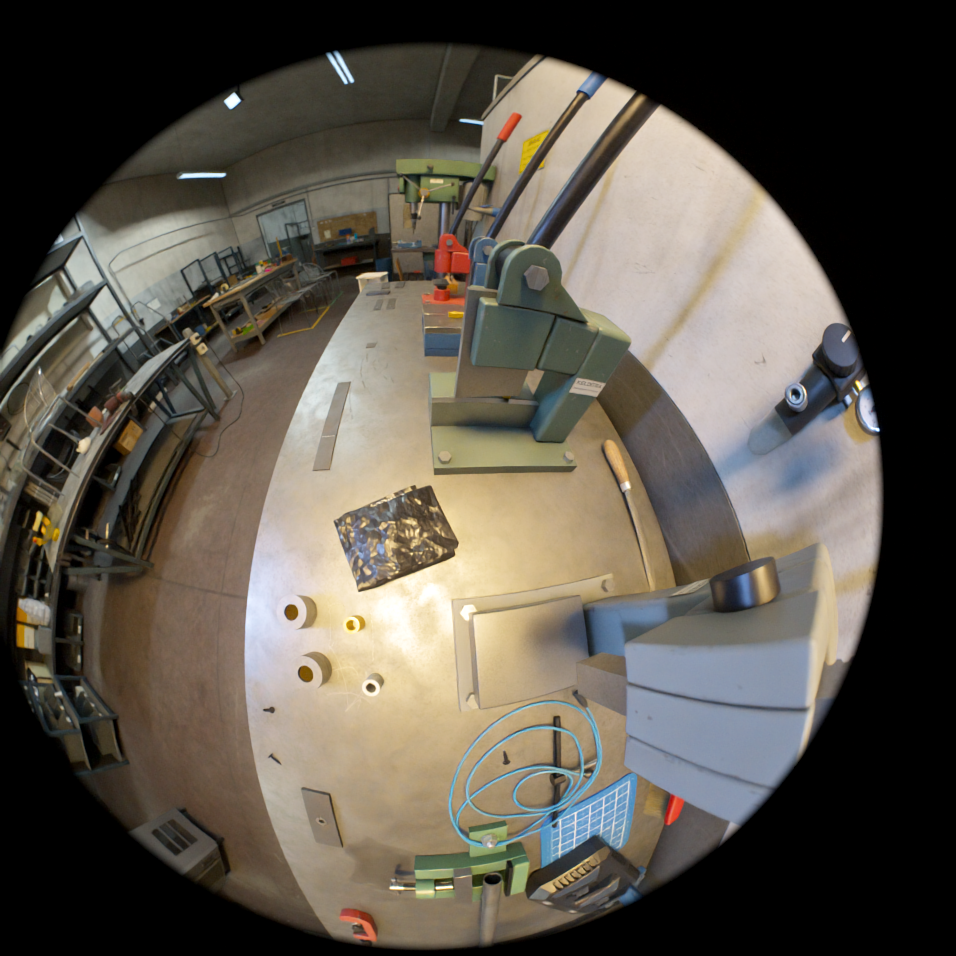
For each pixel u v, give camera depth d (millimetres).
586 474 336
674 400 245
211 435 1499
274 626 223
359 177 1987
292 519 289
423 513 280
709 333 138
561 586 237
